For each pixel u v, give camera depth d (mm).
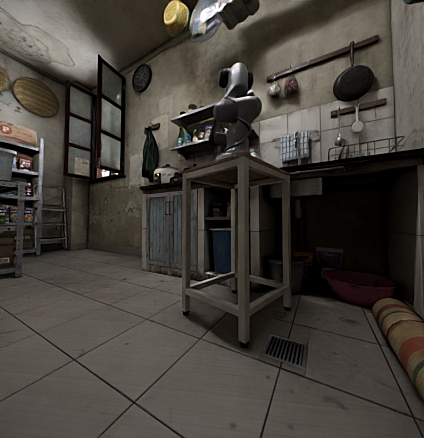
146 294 1201
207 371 584
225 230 1400
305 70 1611
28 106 2765
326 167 1057
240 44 1919
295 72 1650
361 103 1405
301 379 554
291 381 547
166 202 1626
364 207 1385
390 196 1229
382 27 1366
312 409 466
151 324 851
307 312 963
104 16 2128
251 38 1862
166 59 2430
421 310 871
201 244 1461
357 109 1375
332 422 436
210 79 2086
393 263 1201
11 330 804
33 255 2594
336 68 1499
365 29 1415
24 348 690
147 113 2577
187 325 842
